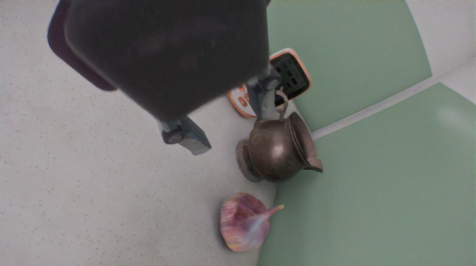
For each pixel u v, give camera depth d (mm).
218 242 170
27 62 84
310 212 219
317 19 276
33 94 86
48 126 92
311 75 324
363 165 225
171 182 160
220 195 201
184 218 154
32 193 70
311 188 254
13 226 52
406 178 164
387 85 286
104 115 131
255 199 186
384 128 250
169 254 128
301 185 272
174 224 144
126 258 101
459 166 120
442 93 205
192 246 147
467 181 103
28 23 85
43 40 97
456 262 66
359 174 218
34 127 83
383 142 231
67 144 100
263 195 265
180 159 178
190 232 152
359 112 330
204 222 169
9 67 71
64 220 81
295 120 254
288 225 222
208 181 196
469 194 94
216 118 250
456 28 188
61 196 85
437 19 199
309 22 283
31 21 88
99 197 106
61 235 75
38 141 83
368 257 128
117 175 124
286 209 249
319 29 283
